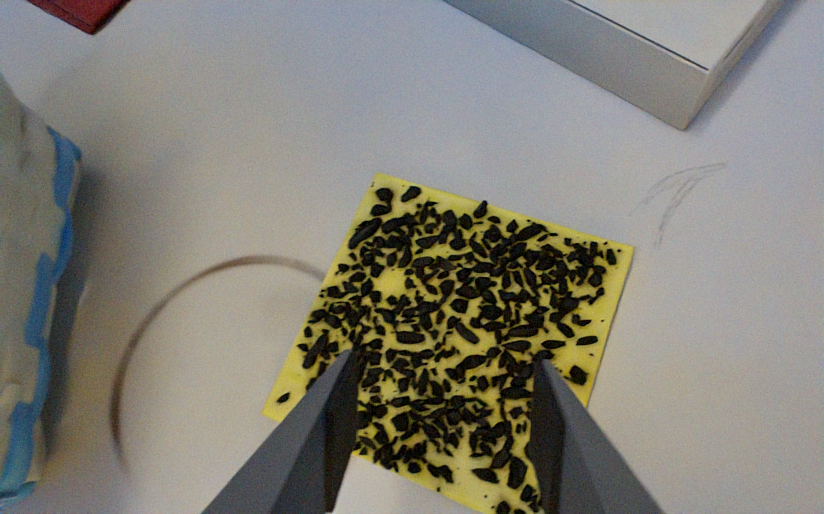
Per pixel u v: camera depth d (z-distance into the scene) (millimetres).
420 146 244
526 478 184
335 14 278
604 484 95
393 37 268
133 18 296
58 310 240
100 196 258
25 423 194
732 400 192
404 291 213
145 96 275
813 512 177
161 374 223
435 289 210
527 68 251
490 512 182
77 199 259
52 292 217
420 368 202
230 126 262
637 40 208
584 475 102
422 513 192
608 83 238
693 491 184
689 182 222
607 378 200
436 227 219
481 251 212
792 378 192
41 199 206
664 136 230
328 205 240
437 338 205
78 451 216
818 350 194
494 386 196
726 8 206
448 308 208
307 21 278
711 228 214
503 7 245
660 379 197
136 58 285
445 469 187
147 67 282
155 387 221
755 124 227
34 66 294
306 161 249
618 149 231
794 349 195
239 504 87
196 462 209
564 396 128
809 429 185
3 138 191
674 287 208
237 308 229
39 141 209
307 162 249
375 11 275
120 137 268
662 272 211
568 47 237
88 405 222
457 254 215
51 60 294
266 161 252
